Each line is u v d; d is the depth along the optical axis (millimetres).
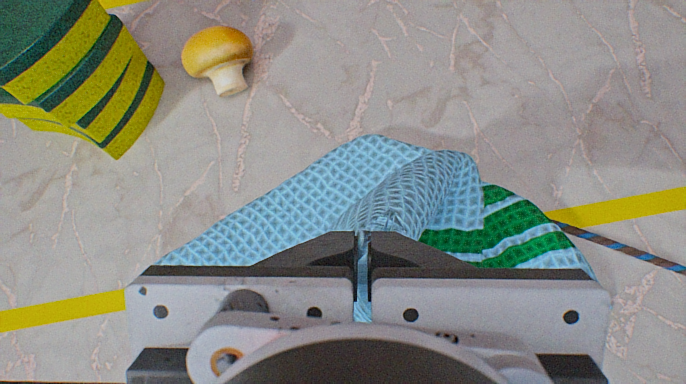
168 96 375
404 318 94
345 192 314
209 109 366
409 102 350
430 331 79
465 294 92
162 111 370
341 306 94
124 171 354
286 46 381
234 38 337
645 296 283
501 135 332
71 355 306
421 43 368
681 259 288
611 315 281
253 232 307
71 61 285
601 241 293
